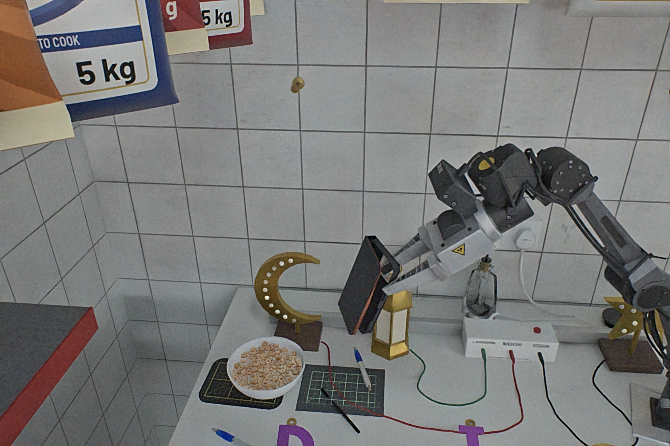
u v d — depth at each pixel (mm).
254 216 1373
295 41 1151
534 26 1088
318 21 1126
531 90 1150
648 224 1272
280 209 1355
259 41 1159
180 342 1612
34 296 1154
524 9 1075
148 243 1448
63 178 1239
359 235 1368
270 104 1224
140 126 1284
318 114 1224
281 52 1165
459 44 1120
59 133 321
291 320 1251
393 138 1234
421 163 1256
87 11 357
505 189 712
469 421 1059
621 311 1145
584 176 725
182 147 1299
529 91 1151
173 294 1525
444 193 709
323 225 1365
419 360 1218
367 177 1288
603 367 1194
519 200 730
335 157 1271
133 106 423
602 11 864
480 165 735
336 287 1454
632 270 805
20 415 605
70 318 727
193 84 1220
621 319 1168
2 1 264
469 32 1106
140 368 1684
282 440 1026
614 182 1230
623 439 1026
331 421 1069
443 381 1161
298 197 1333
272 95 1214
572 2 873
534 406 1099
